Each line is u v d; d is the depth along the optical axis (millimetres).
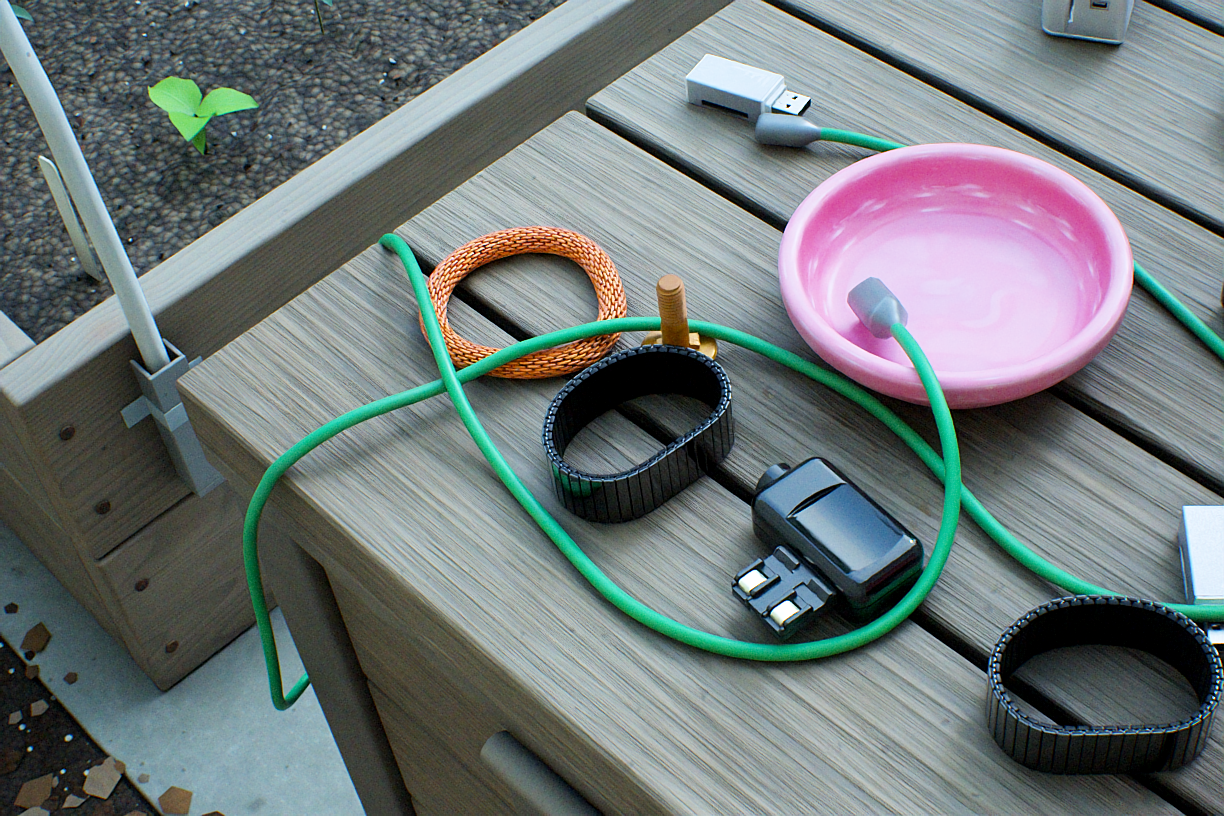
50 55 1325
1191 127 720
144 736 1229
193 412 680
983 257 668
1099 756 522
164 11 1340
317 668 784
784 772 542
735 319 672
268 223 1116
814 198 666
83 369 1054
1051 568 574
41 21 1352
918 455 616
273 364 679
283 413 661
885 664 564
